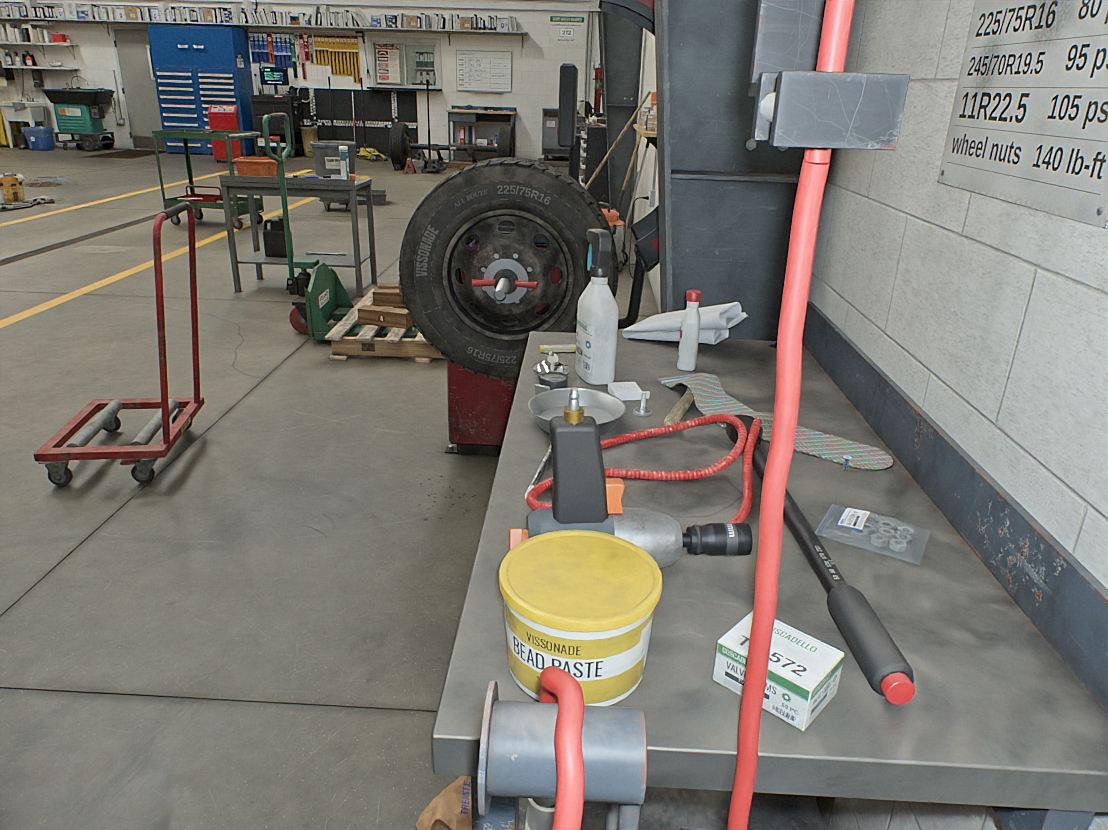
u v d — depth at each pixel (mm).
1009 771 639
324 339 4470
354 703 1915
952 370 1119
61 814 1607
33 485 2875
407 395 3799
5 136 15064
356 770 1730
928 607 835
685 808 1395
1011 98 986
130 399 3290
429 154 12858
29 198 9259
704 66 1690
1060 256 878
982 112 1057
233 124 13386
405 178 12214
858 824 1398
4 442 3199
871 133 446
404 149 13244
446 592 2342
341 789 1683
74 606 2232
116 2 14533
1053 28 903
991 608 836
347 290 5651
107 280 5725
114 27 14685
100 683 1954
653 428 1220
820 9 547
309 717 1870
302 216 8605
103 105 15241
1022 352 945
